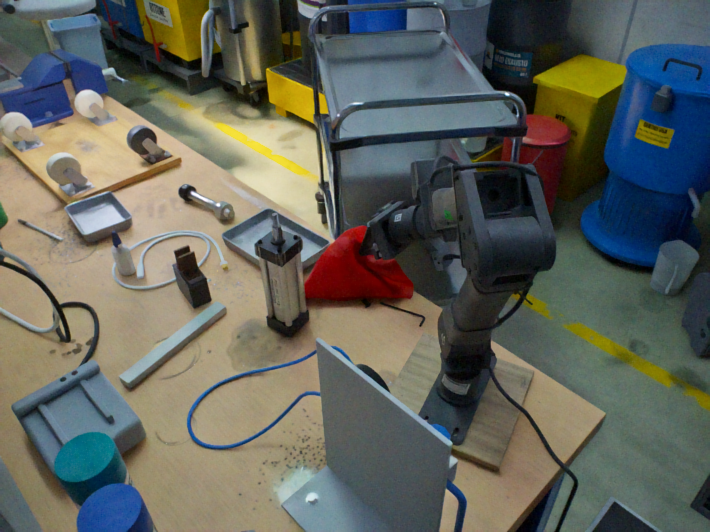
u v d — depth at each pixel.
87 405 0.885
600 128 2.770
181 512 0.807
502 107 1.743
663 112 2.088
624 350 2.194
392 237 1.004
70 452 0.652
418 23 2.634
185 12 3.712
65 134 1.623
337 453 0.801
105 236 1.286
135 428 0.864
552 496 1.047
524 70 2.849
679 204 2.364
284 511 0.807
